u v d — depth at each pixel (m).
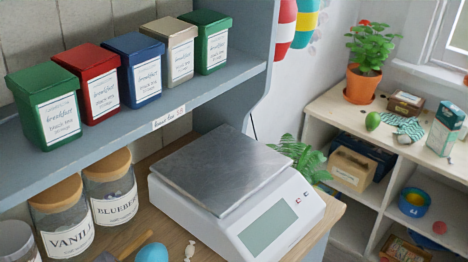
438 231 1.596
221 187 0.847
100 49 0.681
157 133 1.076
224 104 1.060
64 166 0.610
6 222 0.735
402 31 1.714
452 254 1.895
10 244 0.697
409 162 1.682
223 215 0.791
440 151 1.487
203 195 0.826
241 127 1.055
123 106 0.744
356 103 1.748
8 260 0.686
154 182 0.891
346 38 1.814
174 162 0.901
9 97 0.731
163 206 0.906
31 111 0.590
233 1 0.906
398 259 1.800
